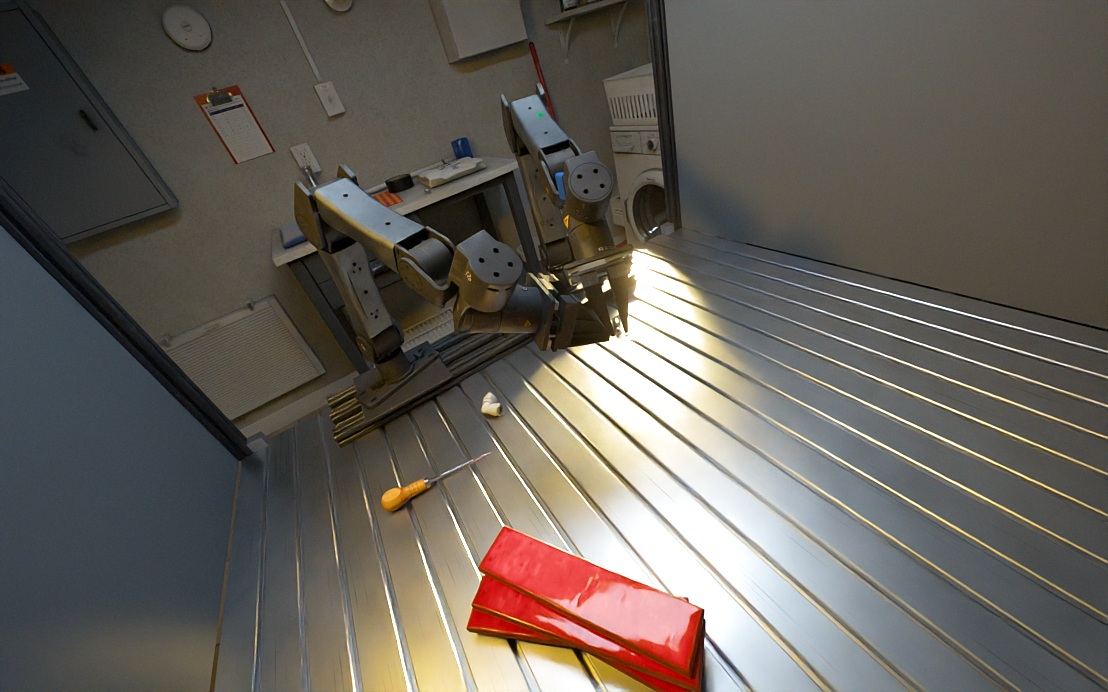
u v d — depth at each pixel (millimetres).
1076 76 537
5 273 566
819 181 868
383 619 543
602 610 433
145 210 1562
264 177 1779
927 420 575
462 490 679
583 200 540
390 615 545
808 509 520
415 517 674
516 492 650
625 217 2292
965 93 628
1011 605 402
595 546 550
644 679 418
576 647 451
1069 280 628
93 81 1445
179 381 782
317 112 1788
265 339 1956
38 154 1364
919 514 485
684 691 403
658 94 1079
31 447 472
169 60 1516
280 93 1705
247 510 766
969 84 621
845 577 454
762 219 1025
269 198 1814
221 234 1776
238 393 1985
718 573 491
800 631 426
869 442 579
